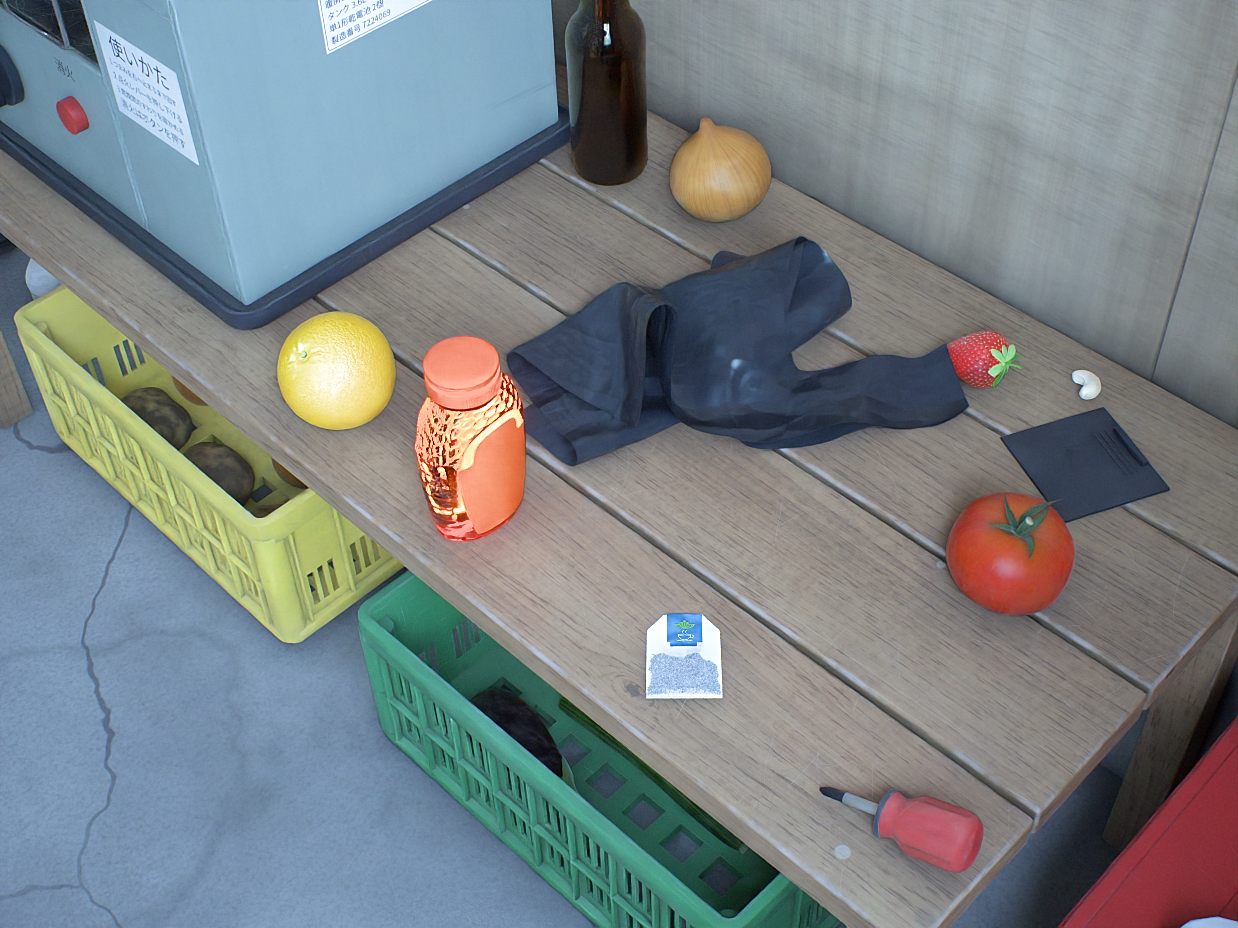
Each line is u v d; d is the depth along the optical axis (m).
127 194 1.221
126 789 1.421
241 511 1.406
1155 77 0.992
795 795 0.892
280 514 1.403
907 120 1.165
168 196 1.164
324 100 1.123
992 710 0.927
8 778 1.431
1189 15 0.950
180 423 1.664
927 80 1.130
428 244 1.236
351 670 1.506
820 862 0.863
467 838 1.380
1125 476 1.048
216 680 1.502
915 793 0.891
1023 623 0.970
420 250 1.231
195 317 1.185
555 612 0.986
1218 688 1.184
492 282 1.203
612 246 1.229
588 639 0.971
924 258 1.230
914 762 0.905
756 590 0.993
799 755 0.910
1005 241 1.160
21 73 1.248
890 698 0.935
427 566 1.016
